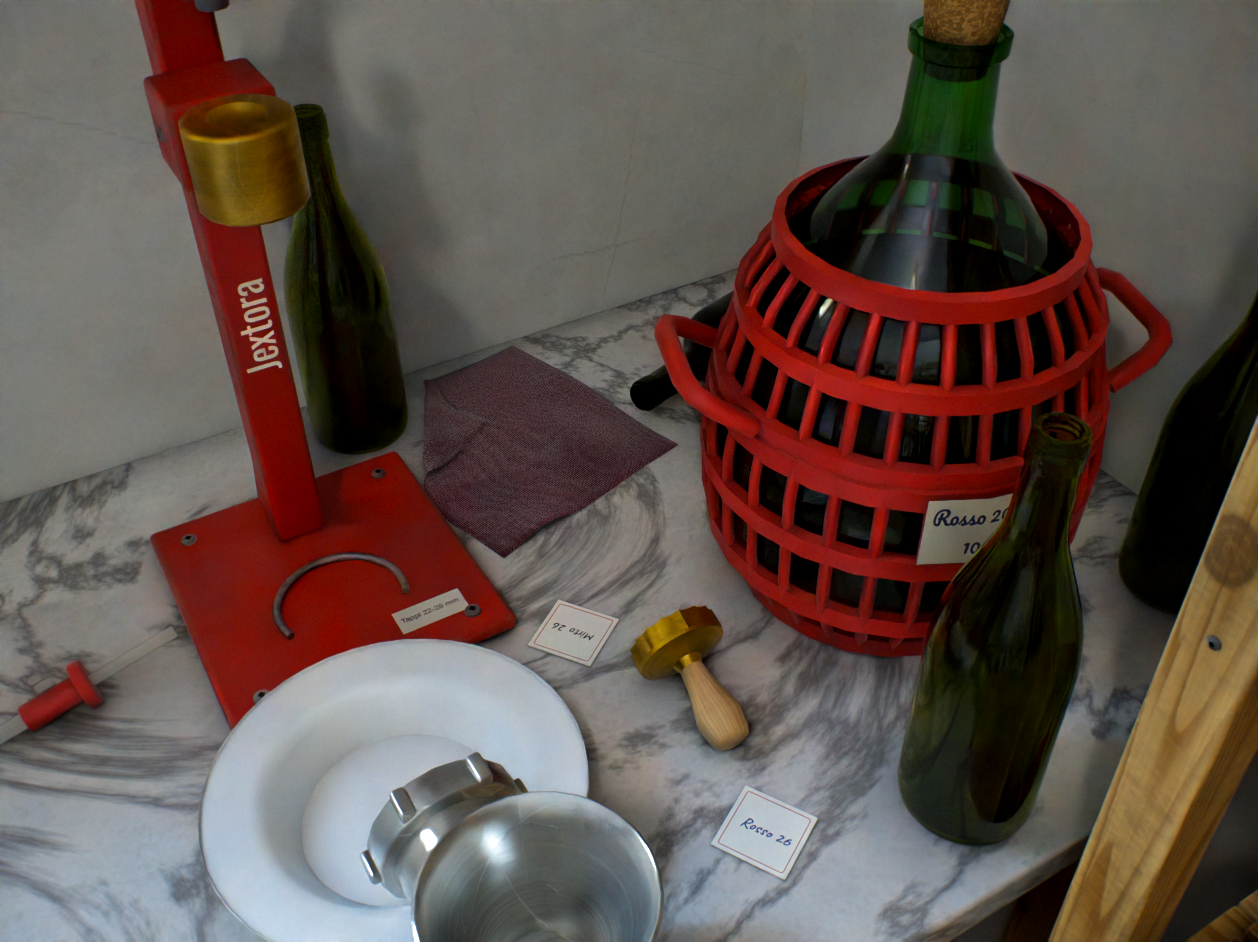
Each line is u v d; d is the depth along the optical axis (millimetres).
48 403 949
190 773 766
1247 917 707
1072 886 662
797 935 679
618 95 1064
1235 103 789
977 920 709
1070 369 696
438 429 1017
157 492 978
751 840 724
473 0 948
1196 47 800
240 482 987
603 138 1080
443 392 1078
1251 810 978
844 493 721
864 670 828
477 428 1036
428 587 870
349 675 776
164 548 903
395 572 875
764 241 770
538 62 1006
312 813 732
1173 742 559
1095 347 713
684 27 1061
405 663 784
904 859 715
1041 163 946
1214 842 1026
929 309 668
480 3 952
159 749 781
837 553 746
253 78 670
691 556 916
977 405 683
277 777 726
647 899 491
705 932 680
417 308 1077
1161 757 569
